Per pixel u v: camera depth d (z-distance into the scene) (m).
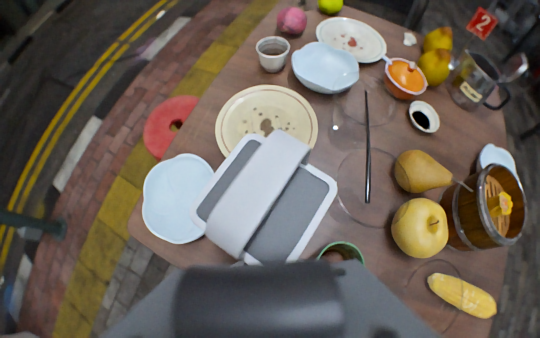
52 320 0.823
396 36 0.508
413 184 0.306
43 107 1.455
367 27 0.491
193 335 0.051
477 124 0.401
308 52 0.439
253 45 0.488
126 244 1.036
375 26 0.522
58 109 1.422
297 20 0.442
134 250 1.025
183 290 0.059
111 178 1.178
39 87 1.581
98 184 1.165
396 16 1.731
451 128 0.397
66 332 0.806
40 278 0.921
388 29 0.519
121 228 1.068
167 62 1.511
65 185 1.168
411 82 0.372
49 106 1.450
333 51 0.433
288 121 0.402
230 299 0.057
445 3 1.979
